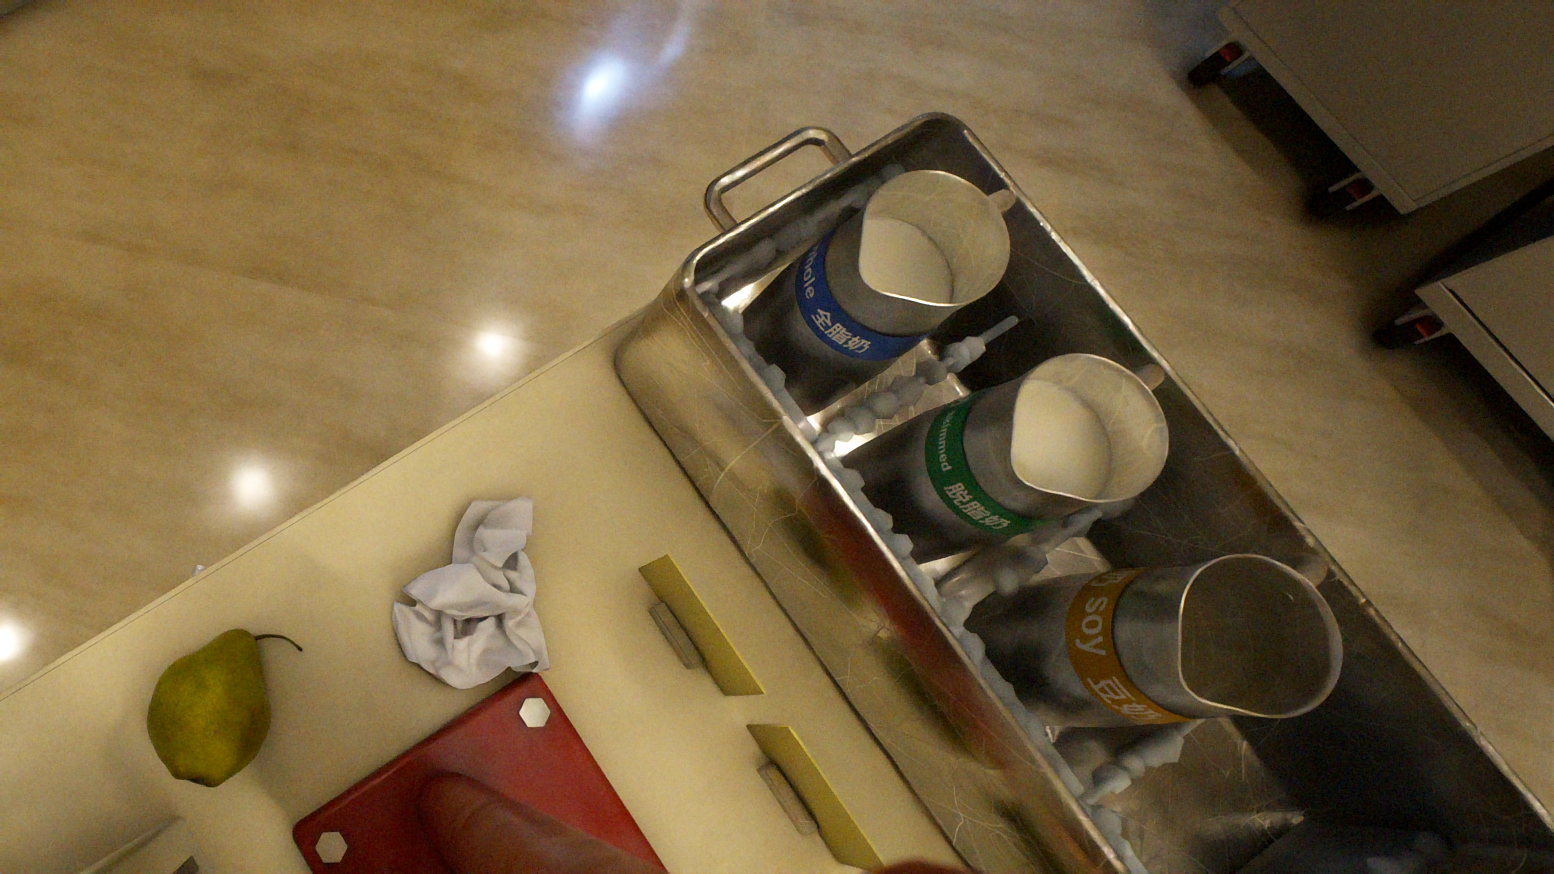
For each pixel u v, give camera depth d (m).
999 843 0.466
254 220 1.580
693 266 0.455
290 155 1.608
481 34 1.668
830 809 0.481
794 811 0.505
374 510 0.549
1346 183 1.551
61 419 1.496
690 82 1.655
